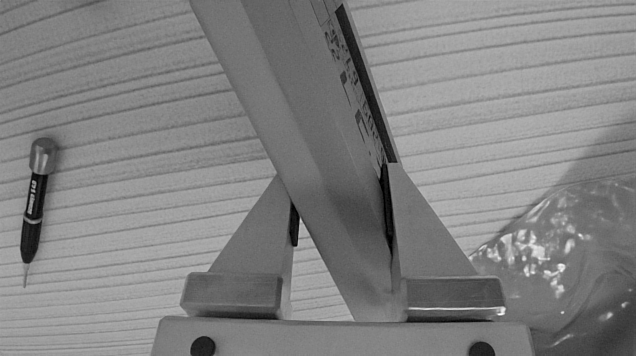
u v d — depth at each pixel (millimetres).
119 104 202
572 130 214
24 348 310
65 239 248
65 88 197
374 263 134
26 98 199
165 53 190
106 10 178
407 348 86
